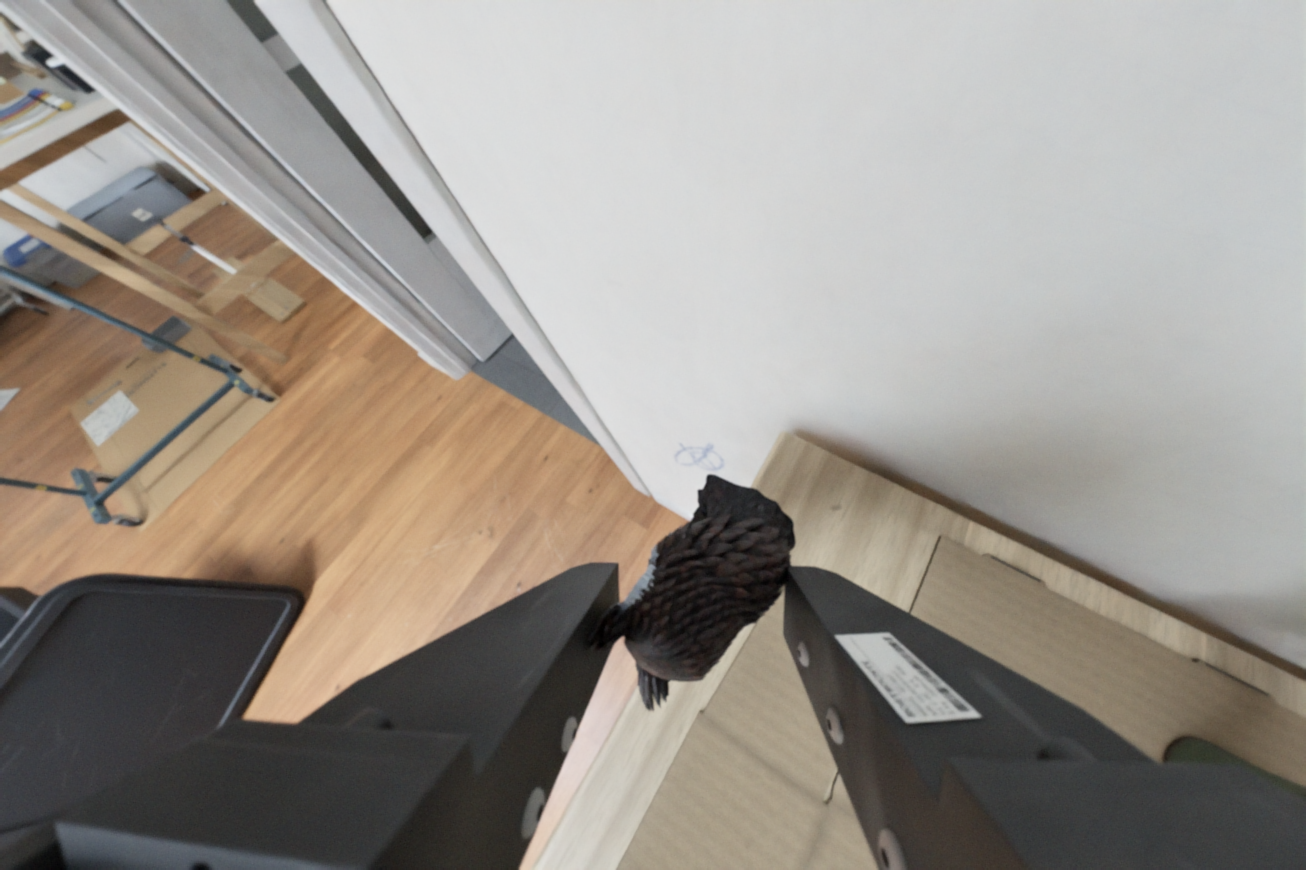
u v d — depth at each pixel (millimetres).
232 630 831
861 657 60
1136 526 151
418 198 241
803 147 103
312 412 1267
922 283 118
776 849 139
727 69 96
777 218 127
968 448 171
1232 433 101
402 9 132
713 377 254
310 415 1262
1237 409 95
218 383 1390
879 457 223
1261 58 53
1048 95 70
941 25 70
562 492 1029
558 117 139
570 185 168
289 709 852
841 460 210
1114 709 146
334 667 885
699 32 92
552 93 131
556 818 717
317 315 1507
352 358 1364
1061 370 115
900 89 81
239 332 1238
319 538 1046
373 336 1404
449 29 129
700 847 142
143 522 1137
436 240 930
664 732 163
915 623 72
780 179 115
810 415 226
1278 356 81
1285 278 71
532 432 1126
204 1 487
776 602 179
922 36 72
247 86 558
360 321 1454
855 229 115
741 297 171
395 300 944
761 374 218
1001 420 146
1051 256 92
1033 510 182
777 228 130
